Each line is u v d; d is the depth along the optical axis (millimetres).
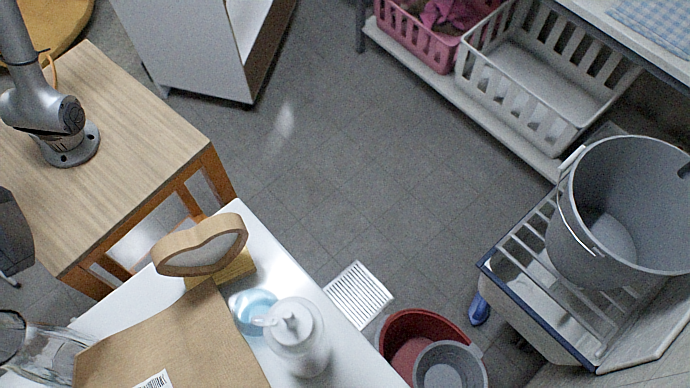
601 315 1116
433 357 1512
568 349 1098
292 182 2019
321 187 2007
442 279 1829
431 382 1532
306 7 2453
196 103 2204
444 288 1814
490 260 1227
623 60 1887
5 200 667
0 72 2303
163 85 2175
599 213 1221
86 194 900
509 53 2089
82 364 684
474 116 1955
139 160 930
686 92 1217
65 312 1799
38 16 2255
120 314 791
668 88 1818
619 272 959
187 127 961
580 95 1986
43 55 2160
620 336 1111
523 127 1860
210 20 1687
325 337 618
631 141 1027
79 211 885
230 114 2175
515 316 1234
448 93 2007
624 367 965
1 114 833
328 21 2409
